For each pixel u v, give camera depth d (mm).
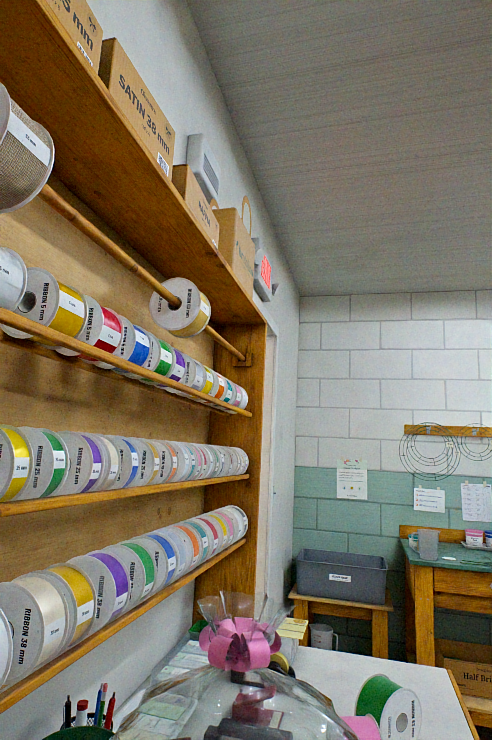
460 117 1722
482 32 1380
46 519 728
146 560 756
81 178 745
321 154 1974
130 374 763
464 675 2502
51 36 488
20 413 672
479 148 1884
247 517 1409
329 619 3227
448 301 3429
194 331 998
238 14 1364
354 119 1760
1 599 517
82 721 719
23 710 703
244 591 1371
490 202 2265
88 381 838
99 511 875
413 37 1408
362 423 3419
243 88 1639
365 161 2004
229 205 1767
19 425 670
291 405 3319
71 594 560
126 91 663
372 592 2814
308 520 3386
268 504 2500
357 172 2084
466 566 2427
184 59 1319
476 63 1487
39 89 562
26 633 502
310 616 3195
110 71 627
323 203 2353
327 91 1633
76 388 803
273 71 1560
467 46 1429
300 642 2860
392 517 3248
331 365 3558
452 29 1375
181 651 1195
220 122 1652
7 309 475
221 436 1478
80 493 585
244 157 1985
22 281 479
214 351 1539
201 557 988
